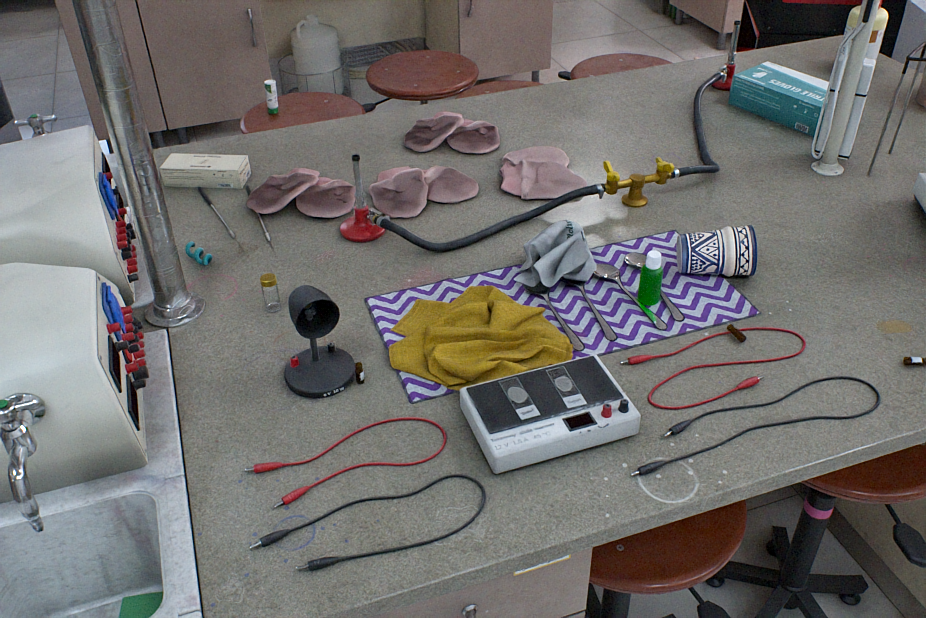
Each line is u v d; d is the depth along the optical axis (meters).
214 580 0.950
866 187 1.598
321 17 4.035
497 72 3.932
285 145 1.790
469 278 1.393
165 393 1.185
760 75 1.857
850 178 1.626
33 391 0.963
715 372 1.202
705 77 2.021
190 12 3.346
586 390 1.116
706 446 1.092
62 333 1.002
